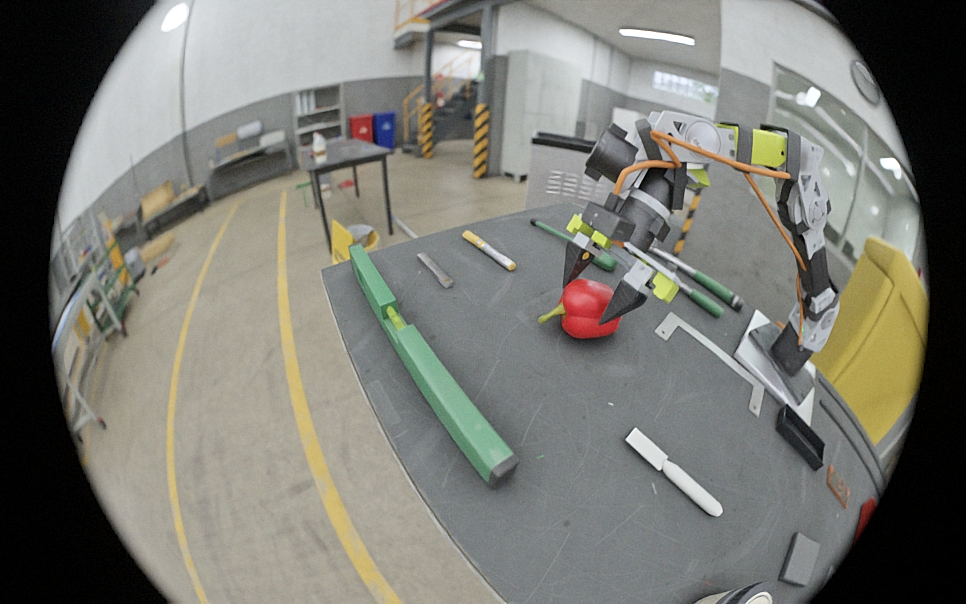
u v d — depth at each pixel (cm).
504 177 405.3
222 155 349.5
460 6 266.4
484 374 30.7
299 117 431.2
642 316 39.9
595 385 30.0
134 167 164.3
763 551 8.9
